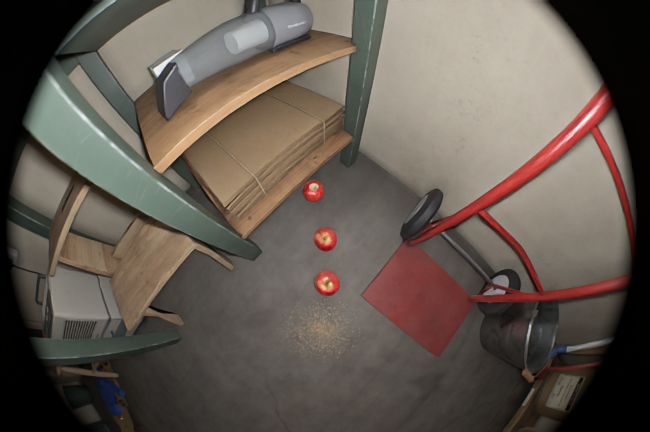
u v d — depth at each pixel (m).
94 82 0.126
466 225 0.575
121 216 0.474
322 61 0.277
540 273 0.348
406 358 0.492
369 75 0.361
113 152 0.103
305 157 0.536
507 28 0.089
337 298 0.574
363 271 0.602
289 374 0.484
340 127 0.559
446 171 0.499
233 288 0.584
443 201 0.599
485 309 0.447
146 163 0.170
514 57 0.126
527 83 0.141
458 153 0.419
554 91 0.096
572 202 0.168
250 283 0.591
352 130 0.545
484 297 0.453
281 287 0.587
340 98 0.591
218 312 0.554
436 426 0.354
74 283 0.227
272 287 0.587
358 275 0.598
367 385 0.464
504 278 0.443
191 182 0.654
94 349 0.143
